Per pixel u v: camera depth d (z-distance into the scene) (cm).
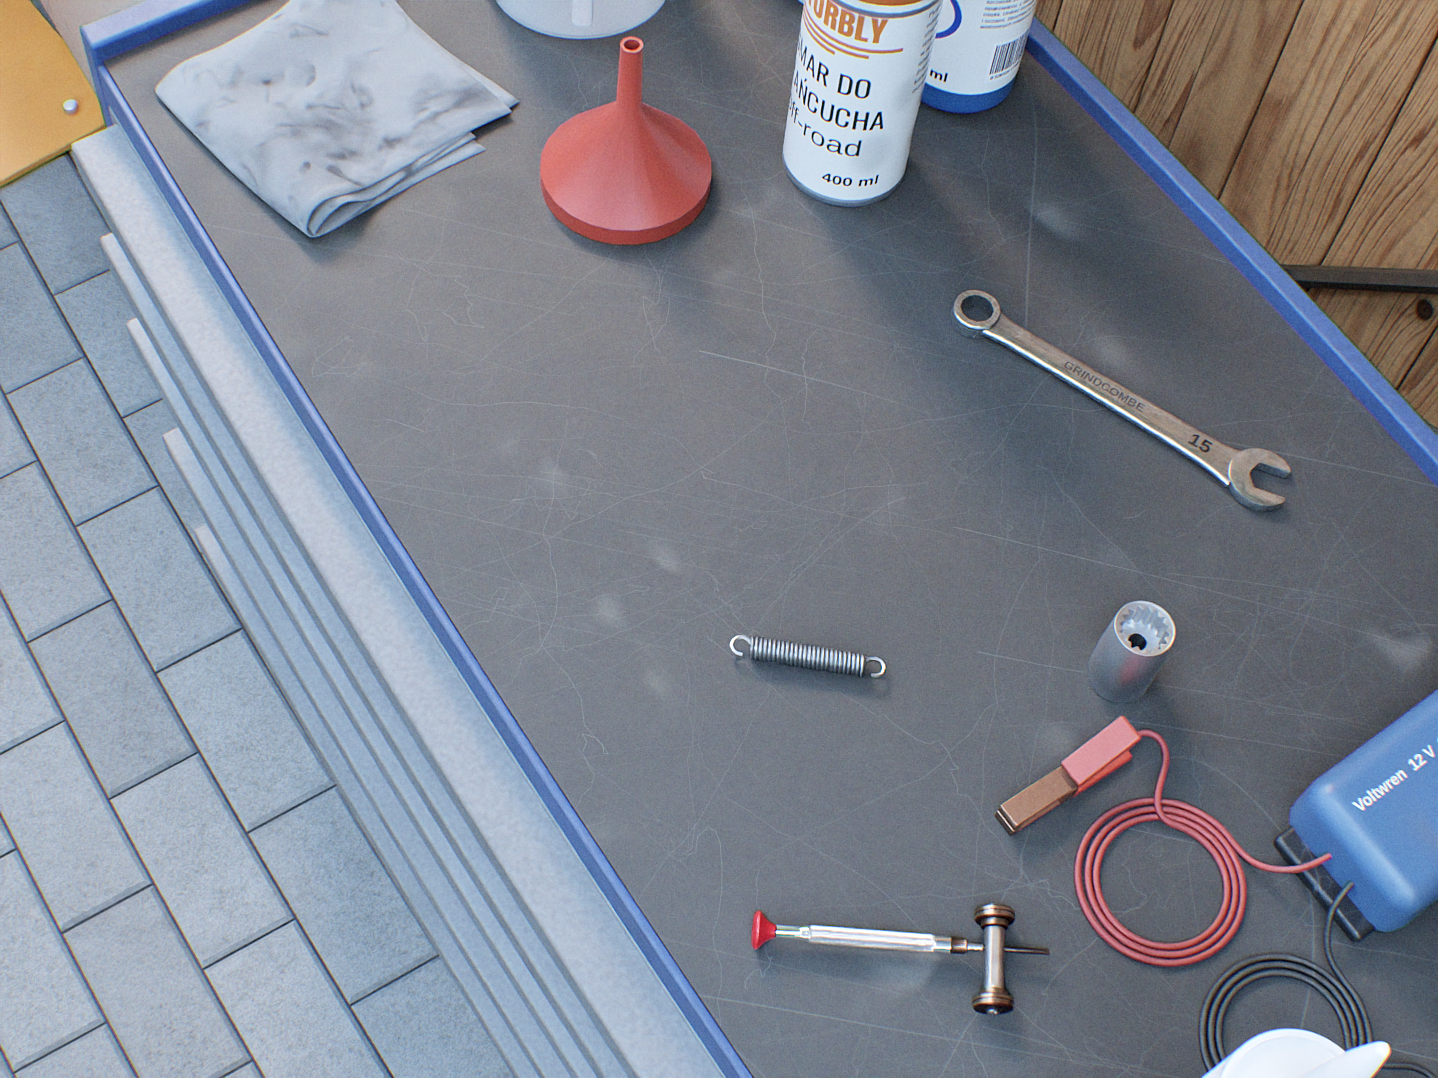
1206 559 88.1
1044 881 79.2
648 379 91.1
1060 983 76.9
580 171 94.0
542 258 94.5
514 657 83.0
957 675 84.0
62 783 172.6
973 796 81.0
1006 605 86.0
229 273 93.2
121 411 194.7
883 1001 76.0
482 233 95.1
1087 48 162.4
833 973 76.5
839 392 91.5
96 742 175.1
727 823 79.7
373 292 92.8
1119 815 80.7
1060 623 85.8
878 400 91.4
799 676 83.5
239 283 92.6
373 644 86.8
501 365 91.0
